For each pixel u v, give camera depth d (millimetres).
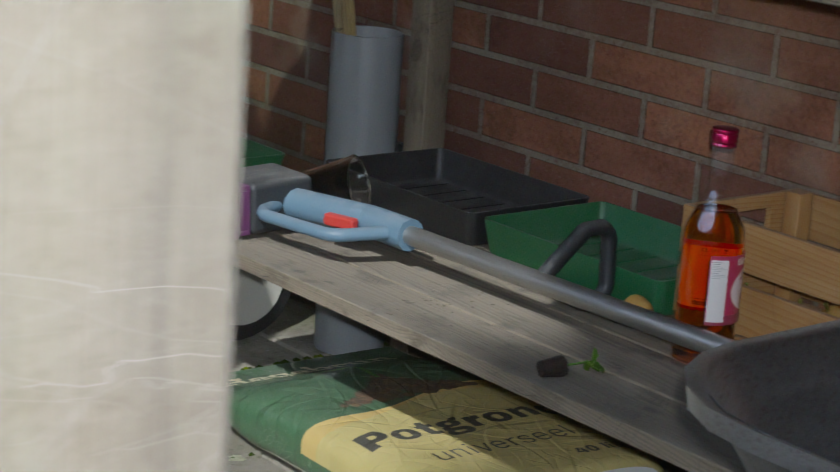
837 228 2472
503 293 2518
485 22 3002
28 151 360
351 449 2579
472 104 3045
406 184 3026
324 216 2630
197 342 393
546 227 2747
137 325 383
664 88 2733
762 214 2622
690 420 2114
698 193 2706
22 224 363
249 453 2766
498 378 2238
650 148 2766
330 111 3124
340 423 2639
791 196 2491
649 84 2754
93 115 366
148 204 378
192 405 396
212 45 379
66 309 373
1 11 350
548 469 2523
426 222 2776
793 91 2559
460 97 3065
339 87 3099
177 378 392
